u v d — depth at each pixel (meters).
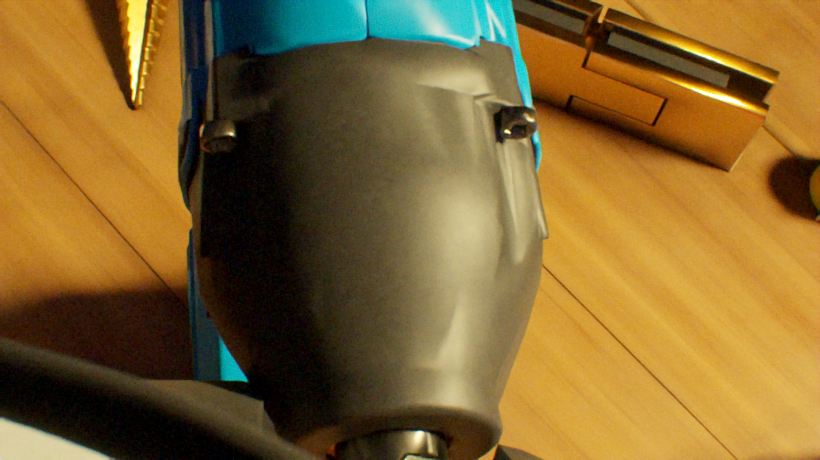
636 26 0.483
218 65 0.225
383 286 0.209
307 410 0.211
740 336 0.483
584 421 0.466
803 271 0.495
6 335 0.460
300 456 0.088
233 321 0.220
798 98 0.525
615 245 0.493
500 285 0.217
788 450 0.468
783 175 0.511
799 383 0.478
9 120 0.492
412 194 0.211
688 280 0.490
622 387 0.472
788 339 0.484
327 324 0.209
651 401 0.471
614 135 0.511
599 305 0.483
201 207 0.224
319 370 0.210
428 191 0.212
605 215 0.498
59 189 0.483
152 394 0.101
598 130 0.511
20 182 0.483
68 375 0.105
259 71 0.222
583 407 0.468
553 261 0.489
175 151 0.493
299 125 0.216
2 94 0.496
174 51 0.509
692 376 0.476
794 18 0.539
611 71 0.482
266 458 0.088
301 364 0.212
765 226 0.501
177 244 0.479
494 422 0.216
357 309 0.209
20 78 0.500
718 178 0.508
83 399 0.103
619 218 0.498
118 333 0.464
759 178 0.509
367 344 0.209
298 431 0.211
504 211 0.224
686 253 0.494
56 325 0.463
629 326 0.481
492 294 0.216
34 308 0.465
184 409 0.098
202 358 0.379
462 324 0.213
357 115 0.215
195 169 0.251
